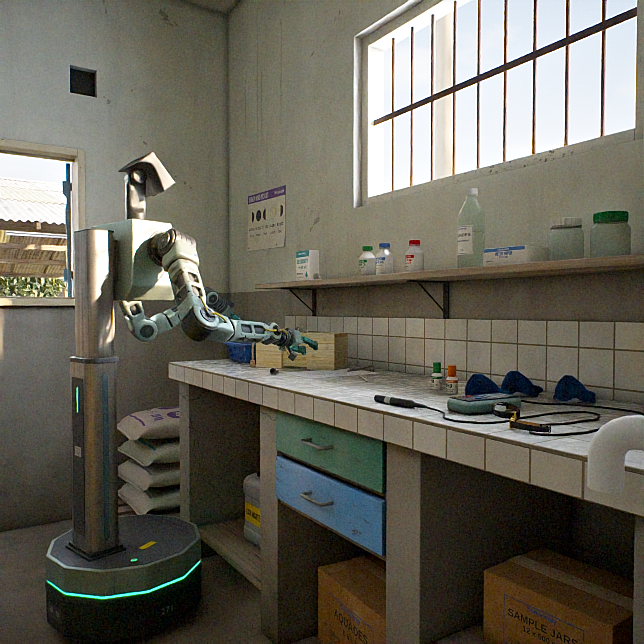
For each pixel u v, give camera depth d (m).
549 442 1.032
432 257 2.064
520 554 1.509
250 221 3.243
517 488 1.496
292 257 2.872
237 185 3.378
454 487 1.372
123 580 1.873
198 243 3.389
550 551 1.435
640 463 0.891
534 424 1.139
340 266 2.533
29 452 2.935
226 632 1.981
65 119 2.986
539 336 1.692
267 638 1.945
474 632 1.386
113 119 3.114
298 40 2.791
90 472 1.942
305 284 2.389
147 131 3.213
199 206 3.386
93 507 1.946
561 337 1.632
